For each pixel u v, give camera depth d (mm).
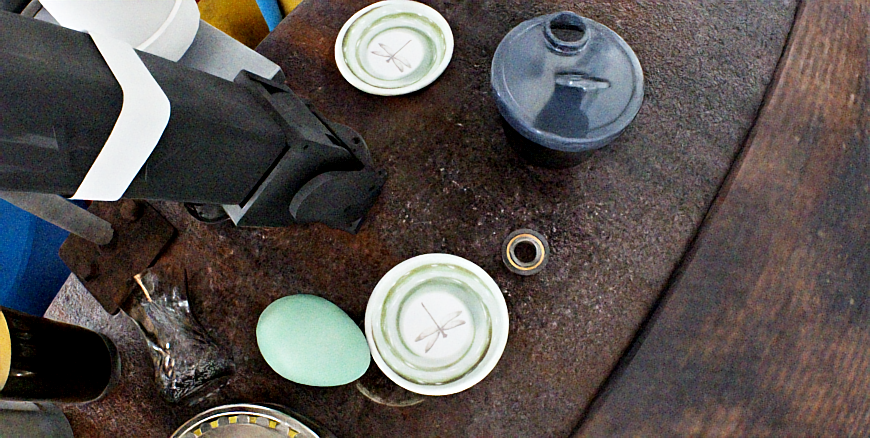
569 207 390
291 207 282
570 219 388
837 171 366
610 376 349
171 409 366
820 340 331
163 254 400
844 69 392
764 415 321
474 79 424
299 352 316
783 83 390
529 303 373
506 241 378
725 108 405
